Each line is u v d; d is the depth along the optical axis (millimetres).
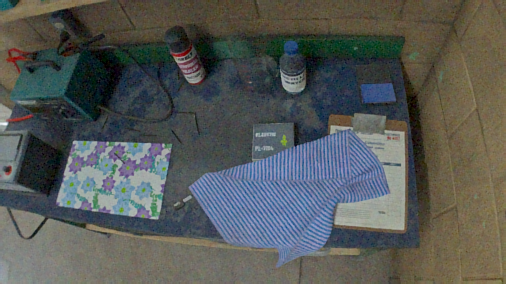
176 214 855
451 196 827
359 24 876
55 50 957
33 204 935
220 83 1017
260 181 859
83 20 935
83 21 939
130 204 883
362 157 840
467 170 736
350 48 946
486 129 644
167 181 900
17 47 1075
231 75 1024
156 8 883
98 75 1026
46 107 947
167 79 1059
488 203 619
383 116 853
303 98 949
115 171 937
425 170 1059
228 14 893
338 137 866
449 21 808
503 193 561
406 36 891
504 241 537
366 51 949
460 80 781
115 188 912
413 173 803
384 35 902
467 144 742
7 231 1849
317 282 1486
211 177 884
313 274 1506
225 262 1595
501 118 579
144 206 875
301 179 838
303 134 900
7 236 1833
